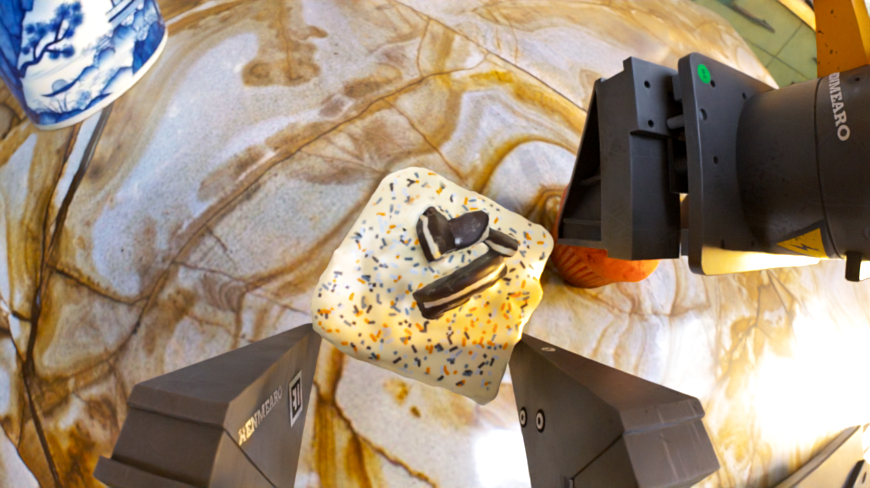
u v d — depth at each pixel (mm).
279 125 260
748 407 215
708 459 61
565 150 293
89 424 145
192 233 212
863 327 283
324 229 229
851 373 246
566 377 100
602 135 129
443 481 174
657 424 68
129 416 58
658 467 61
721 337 239
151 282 193
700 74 94
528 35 368
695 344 233
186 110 254
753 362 234
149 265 197
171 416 60
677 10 541
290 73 286
